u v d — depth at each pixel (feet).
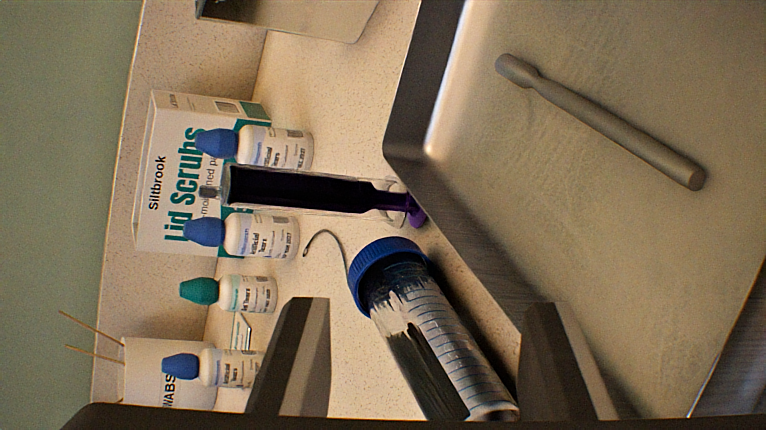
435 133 1.141
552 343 0.467
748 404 0.588
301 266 1.668
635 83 0.762
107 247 2.244
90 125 2.134
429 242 1.161
